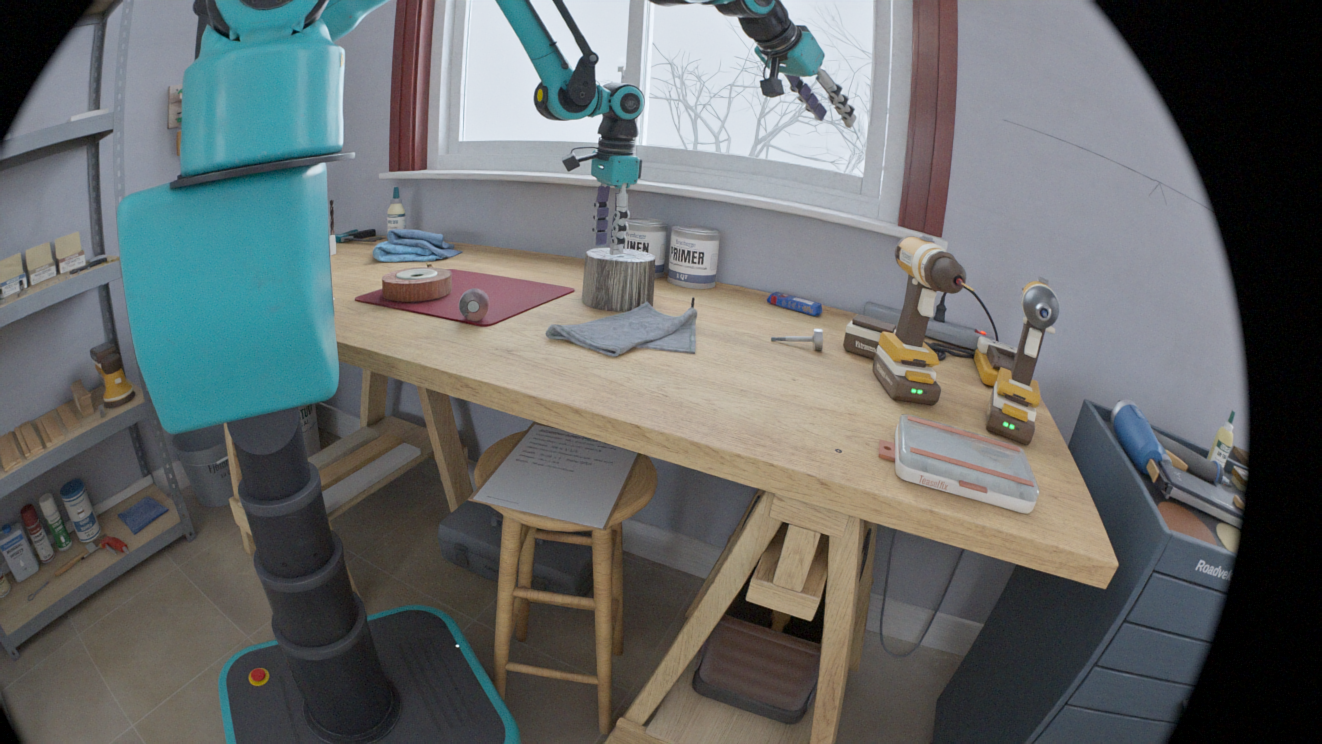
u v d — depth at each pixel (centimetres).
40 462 104.7
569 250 150.7
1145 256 79.0
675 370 80.6
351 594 81.8
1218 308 69.5
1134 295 83.9
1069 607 61.4
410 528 182.5
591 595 161.4
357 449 176.0
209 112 31.8
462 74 154.3
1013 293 101.2
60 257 115.1
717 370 81.6
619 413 67.8
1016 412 65.4
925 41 87.8
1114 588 49.3
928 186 101.8
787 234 122.9
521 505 93.1
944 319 106.0
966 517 51.0
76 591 119.0
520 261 139.6
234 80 31.0
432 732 91.7
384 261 136.9
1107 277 86.7
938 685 127.5
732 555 74.1
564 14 70.8
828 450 62.5
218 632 130.5
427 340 86.8
